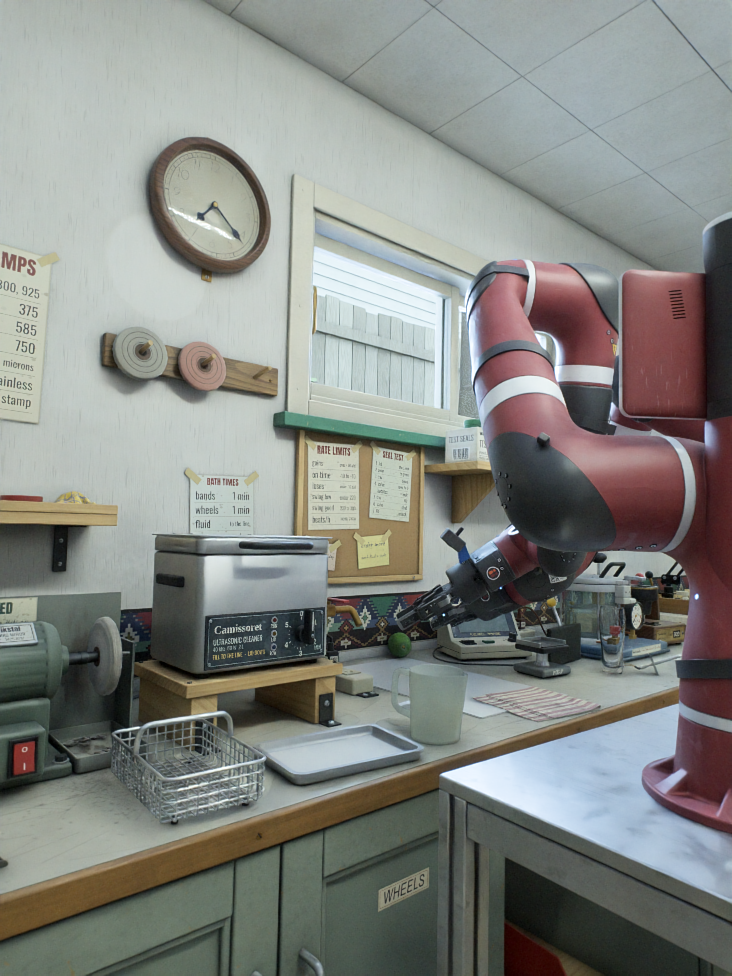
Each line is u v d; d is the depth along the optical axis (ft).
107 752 2.656
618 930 4.973
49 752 2.681
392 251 5.528
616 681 4.467
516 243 6.600
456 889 2.262
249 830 2.191
